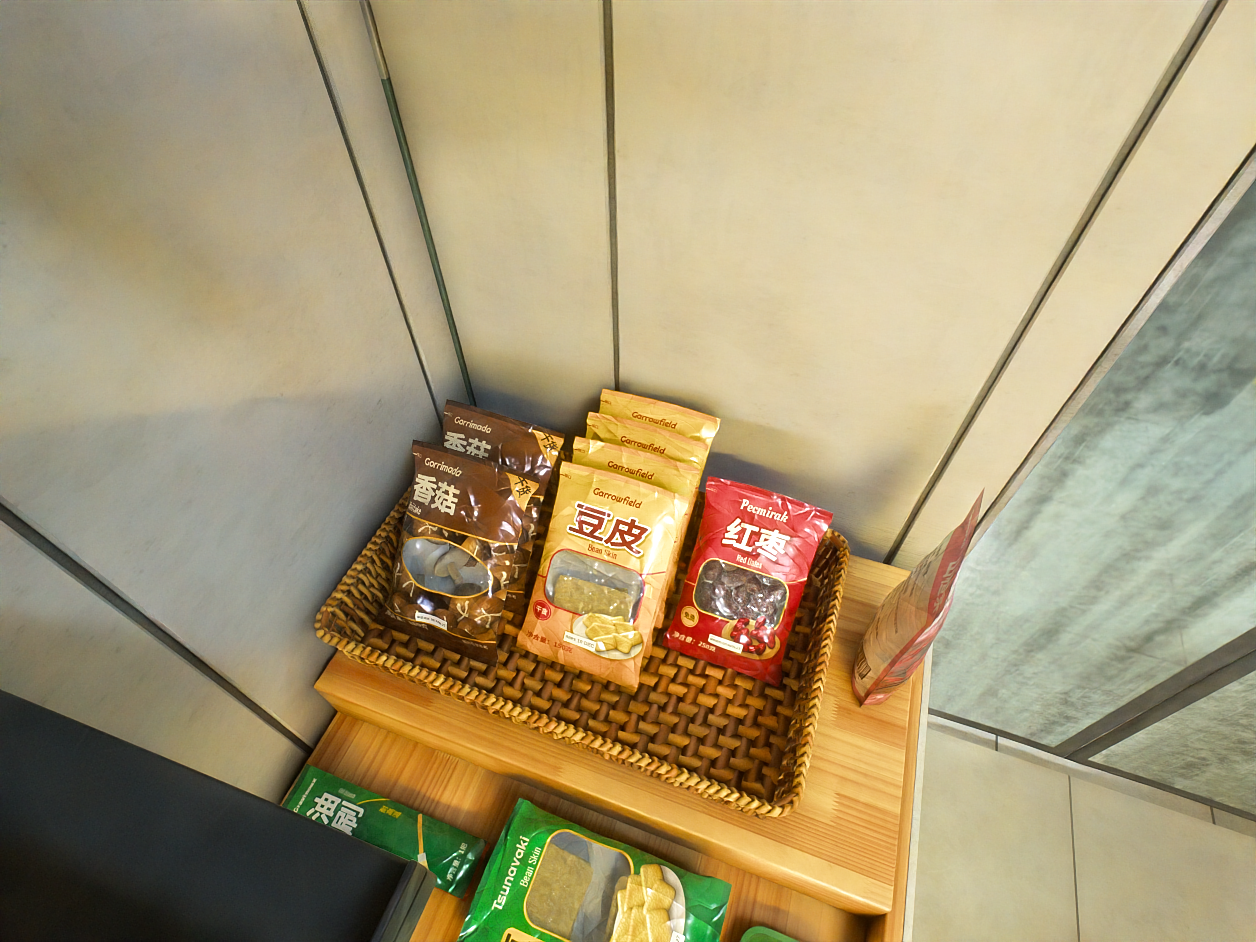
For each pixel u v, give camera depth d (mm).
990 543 1746
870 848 690
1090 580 1680
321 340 672
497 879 679
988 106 512
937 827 1336
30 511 454
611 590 776
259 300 587
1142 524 1785
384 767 818
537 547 908
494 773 813
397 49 636
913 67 509
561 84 608
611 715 769
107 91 432
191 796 238
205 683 647
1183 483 1870
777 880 727
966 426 749
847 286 662
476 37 602
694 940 643
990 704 1487
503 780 808
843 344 714
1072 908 1256
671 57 560
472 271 815
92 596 513
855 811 712
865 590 873
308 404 679
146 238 479
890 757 745
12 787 241
